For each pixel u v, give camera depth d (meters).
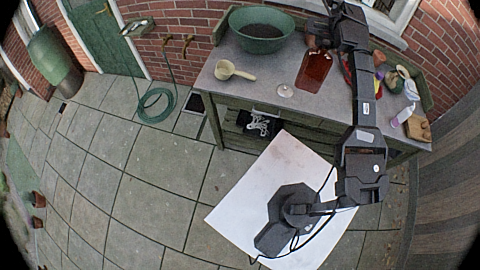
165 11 1.035
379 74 0.558
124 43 1.391
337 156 0.276
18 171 1.199
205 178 1.459
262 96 0.761
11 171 1.137
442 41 0.522
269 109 0.841
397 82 0.730
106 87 1.848
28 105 1.784
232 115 1.471
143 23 1.078
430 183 1.047
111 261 1.057
